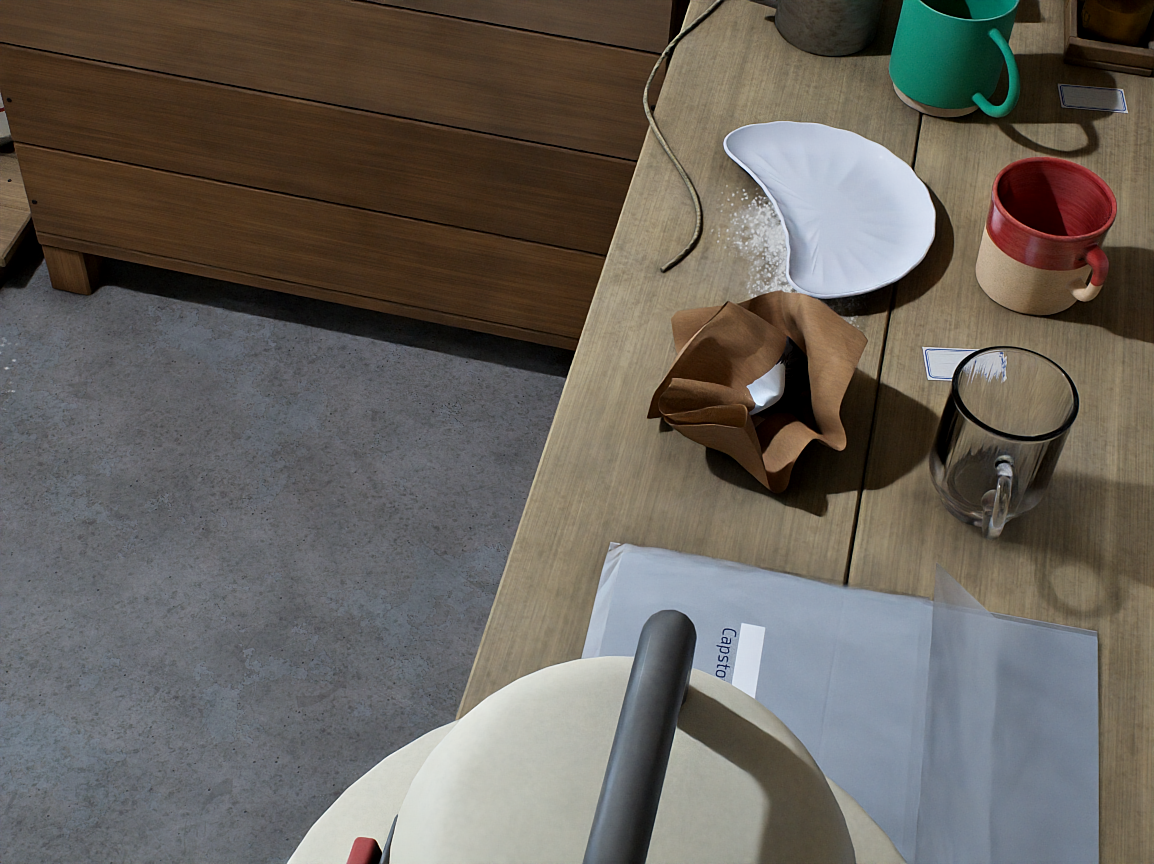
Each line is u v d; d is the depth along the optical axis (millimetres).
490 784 505
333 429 2308
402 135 2090
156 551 2162
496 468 2277
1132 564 1127
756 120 1412
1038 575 1118
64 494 2214
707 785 506
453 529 2207
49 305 2434
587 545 1116
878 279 1281
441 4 1937
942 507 1151
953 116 1423
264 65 2060
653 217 1328
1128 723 1047
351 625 2103
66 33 2094
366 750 1990
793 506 1146
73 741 1979
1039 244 1220
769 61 1465
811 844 498
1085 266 1245
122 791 1941
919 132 1424
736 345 1144
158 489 2227
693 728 520
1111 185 1379
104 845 1896
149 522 2191
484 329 2306
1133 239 1338
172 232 2306
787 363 1169
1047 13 1530
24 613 2091
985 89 1404
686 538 1124
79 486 2224
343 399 2344
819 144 1381
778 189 1347
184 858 1891
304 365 2382
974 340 1256
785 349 1154
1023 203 1294
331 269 2288
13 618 2086
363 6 1964
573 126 2022
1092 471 1179
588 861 444
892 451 1182
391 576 2154
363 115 2081
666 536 1124
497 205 2138
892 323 1264
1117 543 1138
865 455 1180
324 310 2454
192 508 2209
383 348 2410
